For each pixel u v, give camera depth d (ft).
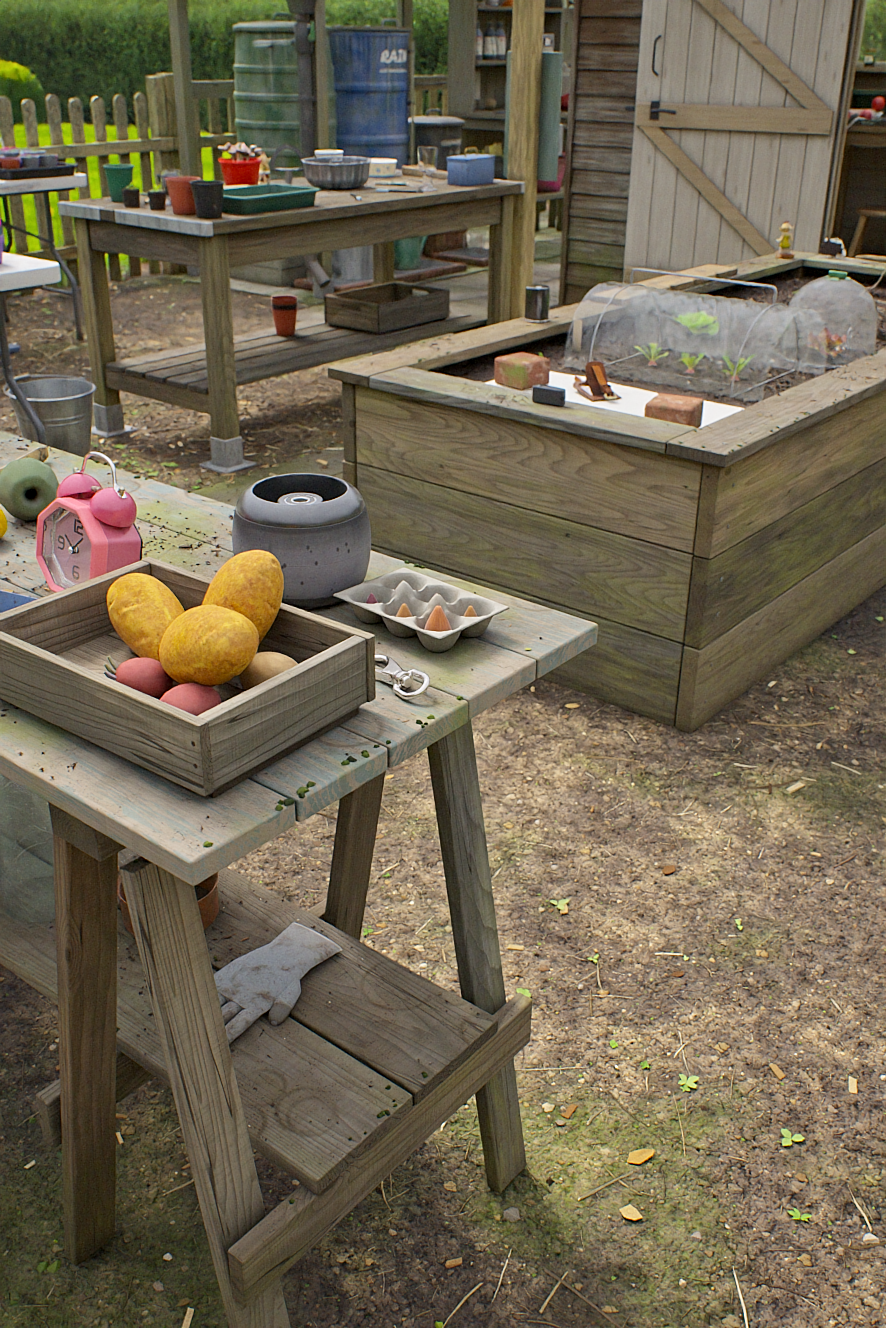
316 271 22.465
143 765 3.391
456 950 4.923
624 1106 5.768
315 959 5.080
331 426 15.623
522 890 7.181
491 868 7.376
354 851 5.219
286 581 4.308
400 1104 4.451
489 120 27.252
